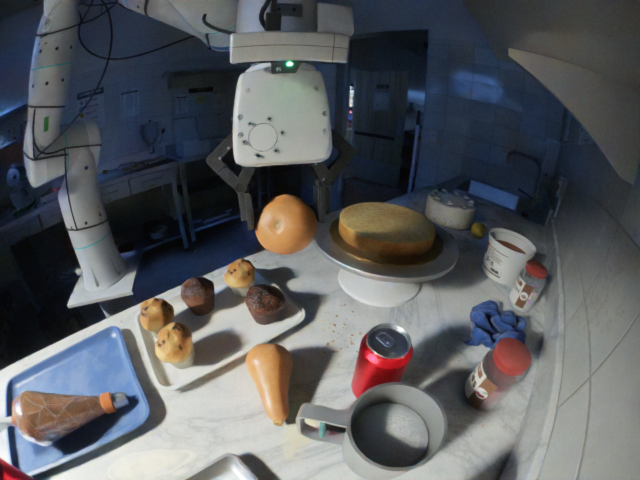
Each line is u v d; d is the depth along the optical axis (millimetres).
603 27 60
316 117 233
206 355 375
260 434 272
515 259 527
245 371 362
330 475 227
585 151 475
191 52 1964
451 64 1462
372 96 3926
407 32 1601
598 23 61
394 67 4413
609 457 52
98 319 1388
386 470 174
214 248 2398
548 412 196
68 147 318
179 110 2203
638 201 153
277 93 213
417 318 481
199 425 267
